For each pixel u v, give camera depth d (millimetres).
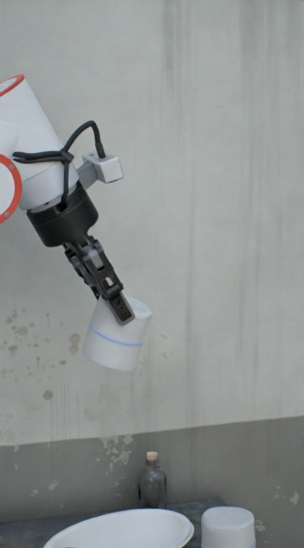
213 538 1620
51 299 1759
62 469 1817
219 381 1855
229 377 1858
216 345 1842
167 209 1778
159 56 1729
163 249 1789
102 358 1566
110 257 1770
